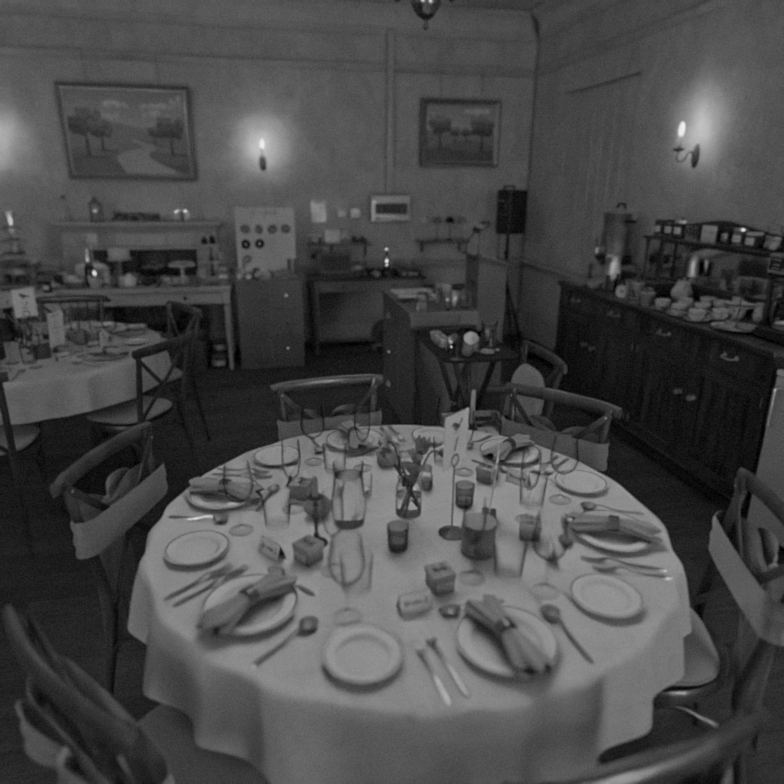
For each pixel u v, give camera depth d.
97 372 3.138
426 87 6.237
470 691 1.170
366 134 6.263
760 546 1.694
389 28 5.982
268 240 5.894
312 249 6.510
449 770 1.141
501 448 2.121
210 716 1.251
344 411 2.696
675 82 4.331
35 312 3.374
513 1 5.743
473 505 1.835
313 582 1.482
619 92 4.989
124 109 5.770
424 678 1.199
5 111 5.622
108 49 5.625
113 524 1.848
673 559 1.583
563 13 5.698
